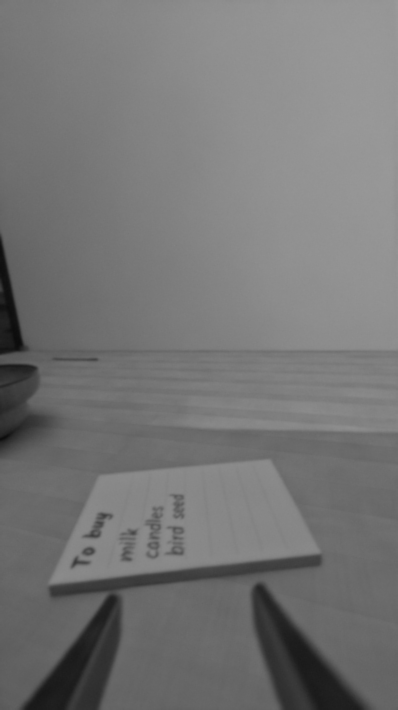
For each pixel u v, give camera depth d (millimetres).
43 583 171
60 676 58
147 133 746
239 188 711
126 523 201
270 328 765
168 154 743
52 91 796
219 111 686
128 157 775
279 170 677
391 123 599
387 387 455
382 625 140
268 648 73
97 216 840
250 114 669
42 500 243
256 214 713
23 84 816
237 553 172
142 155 763
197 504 214
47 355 922
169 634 141
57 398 499
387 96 592
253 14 627
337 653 130
